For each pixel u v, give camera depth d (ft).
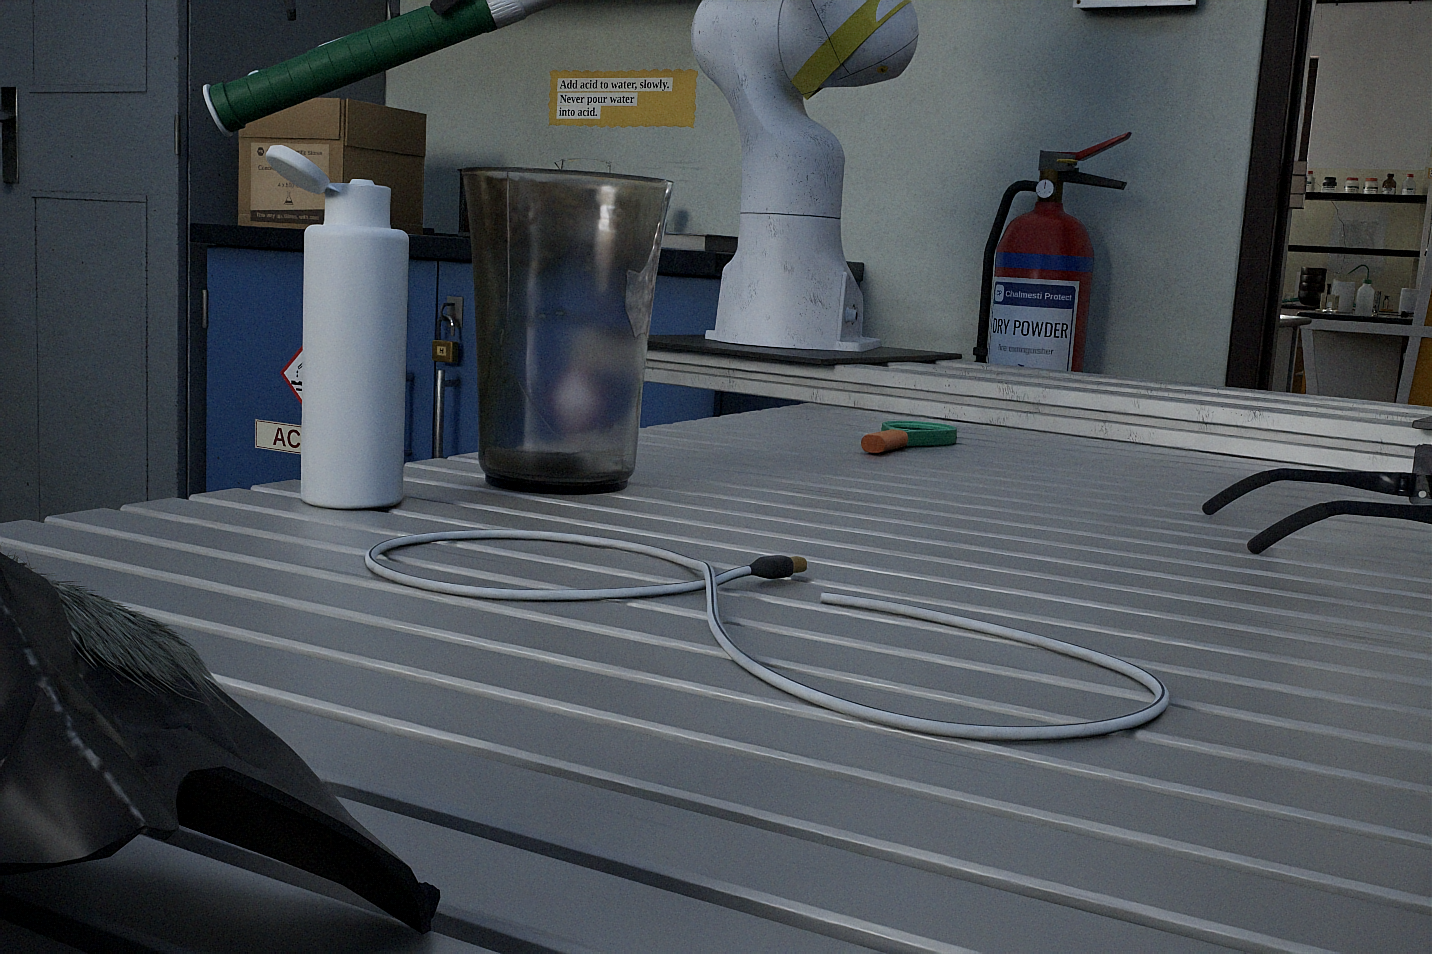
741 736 1.334
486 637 1.622
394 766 1.205
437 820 1.129
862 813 1.163
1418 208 29.689
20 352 8.045
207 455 7.492
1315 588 2.166
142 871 0.980
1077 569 2.204
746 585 1.961
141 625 0.862
